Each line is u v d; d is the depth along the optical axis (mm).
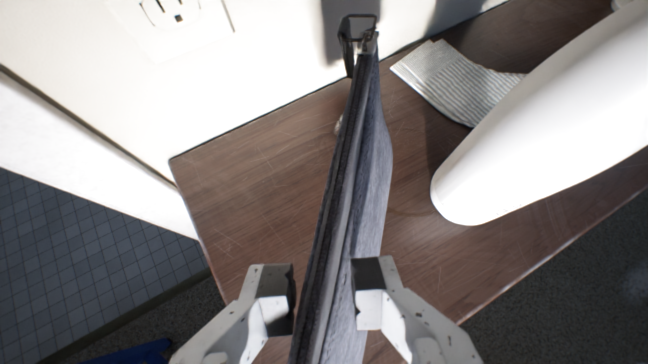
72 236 1053
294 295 99
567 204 293
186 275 1004
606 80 114
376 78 121
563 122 133
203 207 290
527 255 274
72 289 986
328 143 319
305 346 81
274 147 316
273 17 236
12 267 1012
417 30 355
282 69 290
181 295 980
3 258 1023
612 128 122
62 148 221
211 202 292
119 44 192
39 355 912
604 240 1057
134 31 186
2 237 1050
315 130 325
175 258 1026
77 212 1087
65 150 224
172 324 947
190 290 986
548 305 974
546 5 402
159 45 202
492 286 264
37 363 903
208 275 1003
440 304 258
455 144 319
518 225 285
